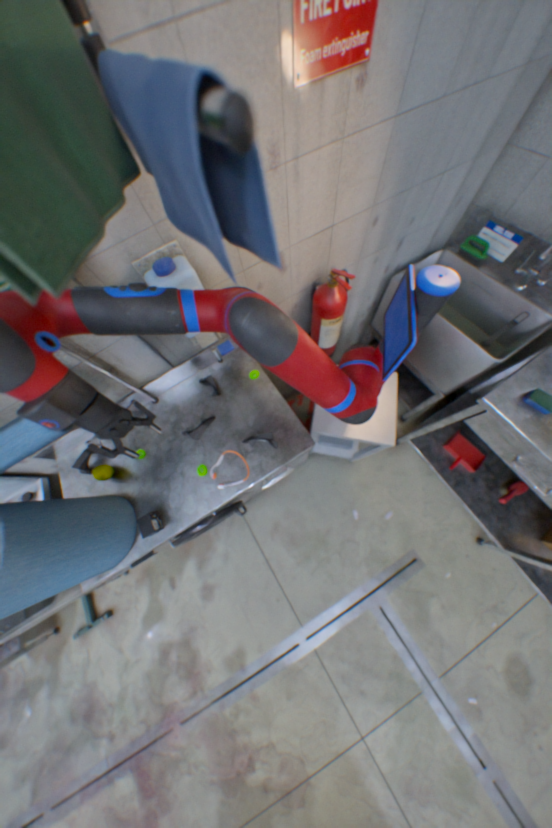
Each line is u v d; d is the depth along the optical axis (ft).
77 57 0.629
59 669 4.256
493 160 2.599
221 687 3.888
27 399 0.885
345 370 1.903
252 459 2.422
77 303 1.032
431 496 4.631
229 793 3.352
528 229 2.731
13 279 0.581
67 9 0.669
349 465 5.078
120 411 1.287
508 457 2.555
